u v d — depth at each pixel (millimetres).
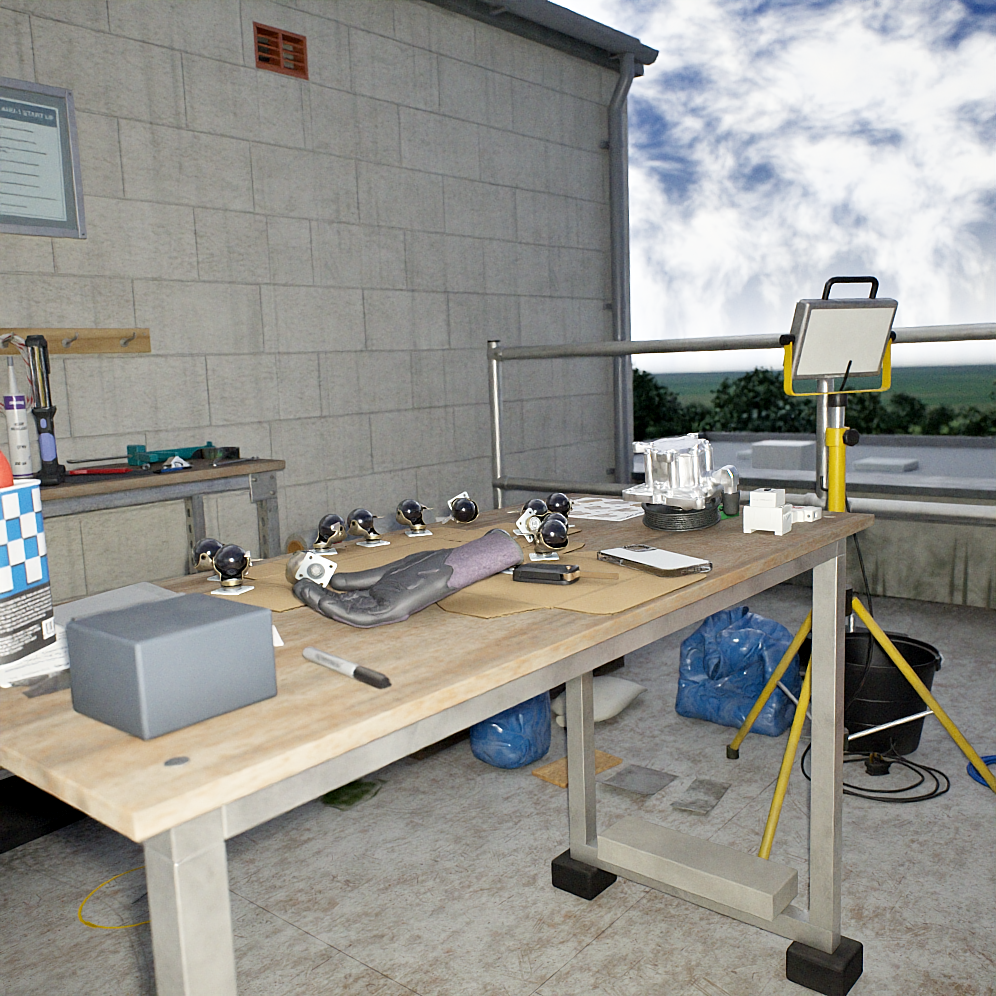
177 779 636
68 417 2692
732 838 2144
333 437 3424
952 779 2395
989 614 3847
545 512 1462
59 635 1003
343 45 3348
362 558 1337
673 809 2292
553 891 1958
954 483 4069
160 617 761
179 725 720
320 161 3304
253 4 3062
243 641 759
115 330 2762
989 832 2127
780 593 4311
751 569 1220
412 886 1997
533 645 906
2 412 2556
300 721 732
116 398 2796
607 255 4654
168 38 2849
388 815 2318
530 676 931
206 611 775
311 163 3275
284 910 1926
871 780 2406
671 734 2748
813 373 2038
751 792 2366
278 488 3256
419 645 920
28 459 2475
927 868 1990
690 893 1788
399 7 3534
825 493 2930
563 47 4218
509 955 1752
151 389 2878
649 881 1845
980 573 3948
